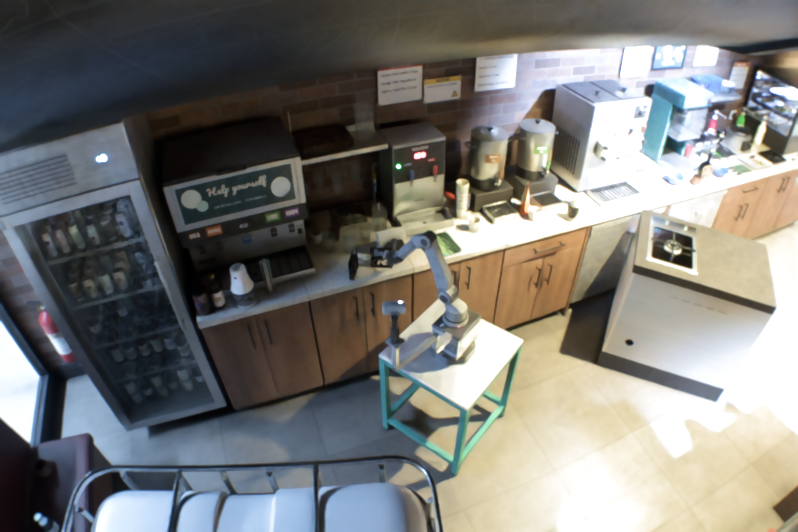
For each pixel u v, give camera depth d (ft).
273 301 8.509
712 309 8.687
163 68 0.397
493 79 10.106
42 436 9.055
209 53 0.400
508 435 9.639
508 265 10.158
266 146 7.831
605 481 8.701
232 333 8.604
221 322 8.281
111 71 0.372
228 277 8.980
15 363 11.040
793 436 8.915
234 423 9.956
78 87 0.374
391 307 6.358
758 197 12.646
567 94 10.260
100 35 0.320
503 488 8.757
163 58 0.382
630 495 8.422
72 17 0.288
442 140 9.438
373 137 9.443
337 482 8.954
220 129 8.457
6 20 0.264
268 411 10.200
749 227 13.463
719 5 0.526
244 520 4.800
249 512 4.886
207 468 5.114
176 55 0.385
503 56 9.843
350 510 4.874
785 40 0.733
